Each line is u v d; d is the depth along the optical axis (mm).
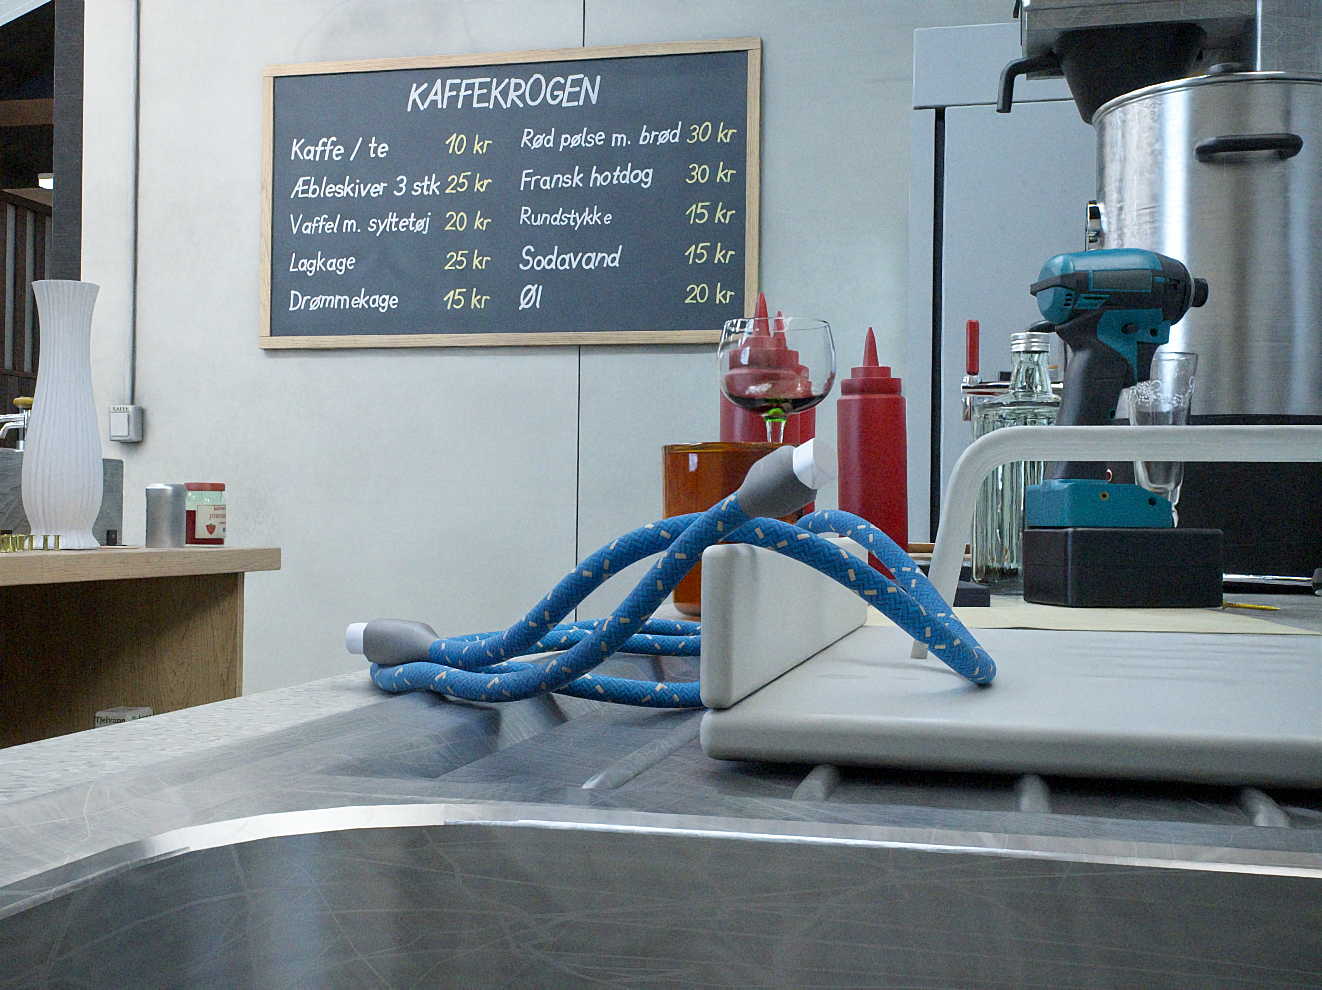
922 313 2885
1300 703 386
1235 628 818
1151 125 1334
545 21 3765
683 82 3668
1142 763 332
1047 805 309
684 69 3668
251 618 3915
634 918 265
